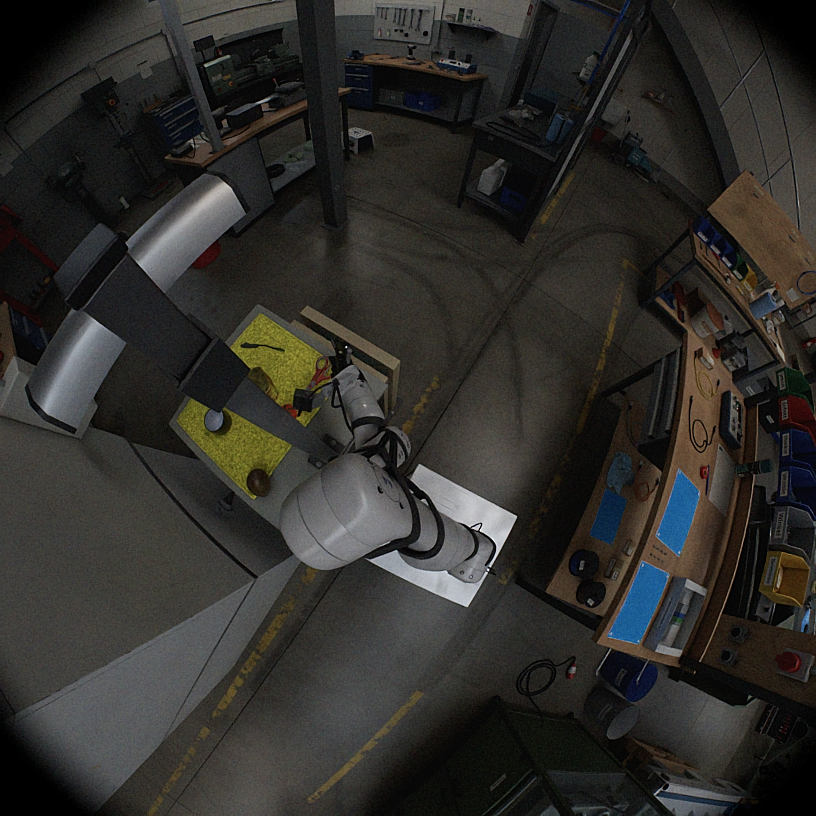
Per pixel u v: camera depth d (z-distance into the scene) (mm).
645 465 1581
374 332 1881
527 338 1982
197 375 197
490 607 1487
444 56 2128
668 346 2171
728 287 1391
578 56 1897
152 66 1096
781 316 1360
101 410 1519
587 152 3258
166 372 188
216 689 1106
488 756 869
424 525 310
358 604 1434
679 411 973
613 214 2685
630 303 2240
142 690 243
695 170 2835
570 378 1934
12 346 737
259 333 955
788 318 2999
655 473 1574
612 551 1415
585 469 1767
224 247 2002
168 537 542
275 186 2037
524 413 1829
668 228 2899
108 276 91
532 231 2329
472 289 2049
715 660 513
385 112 2948
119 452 642
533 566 1574
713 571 777
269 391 830
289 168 2126
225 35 1394
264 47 1884
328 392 622
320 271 1983
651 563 779
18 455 239
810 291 1029
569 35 1657
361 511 229
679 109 2124
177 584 424
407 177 2402
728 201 1193
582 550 1404
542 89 1873
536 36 2316
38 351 1105
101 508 394
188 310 1815
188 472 1013
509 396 1849
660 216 2971
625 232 2601
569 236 2387
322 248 2047
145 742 281
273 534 1138
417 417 1759
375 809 878
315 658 1299
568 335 2033
